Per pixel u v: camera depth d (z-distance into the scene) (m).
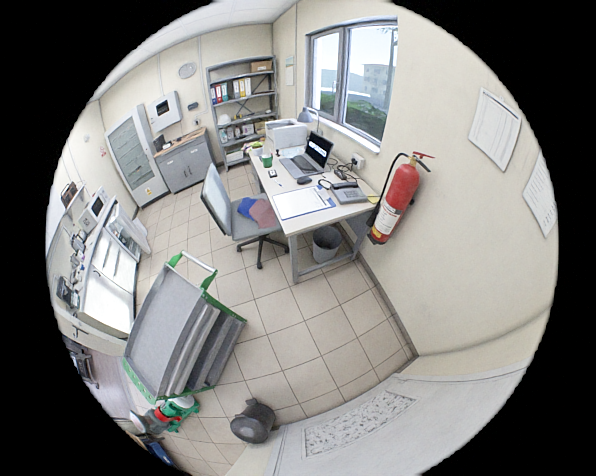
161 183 2.076
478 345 0.408
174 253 1.644
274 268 1.577
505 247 0.296
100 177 0.919
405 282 1.067
